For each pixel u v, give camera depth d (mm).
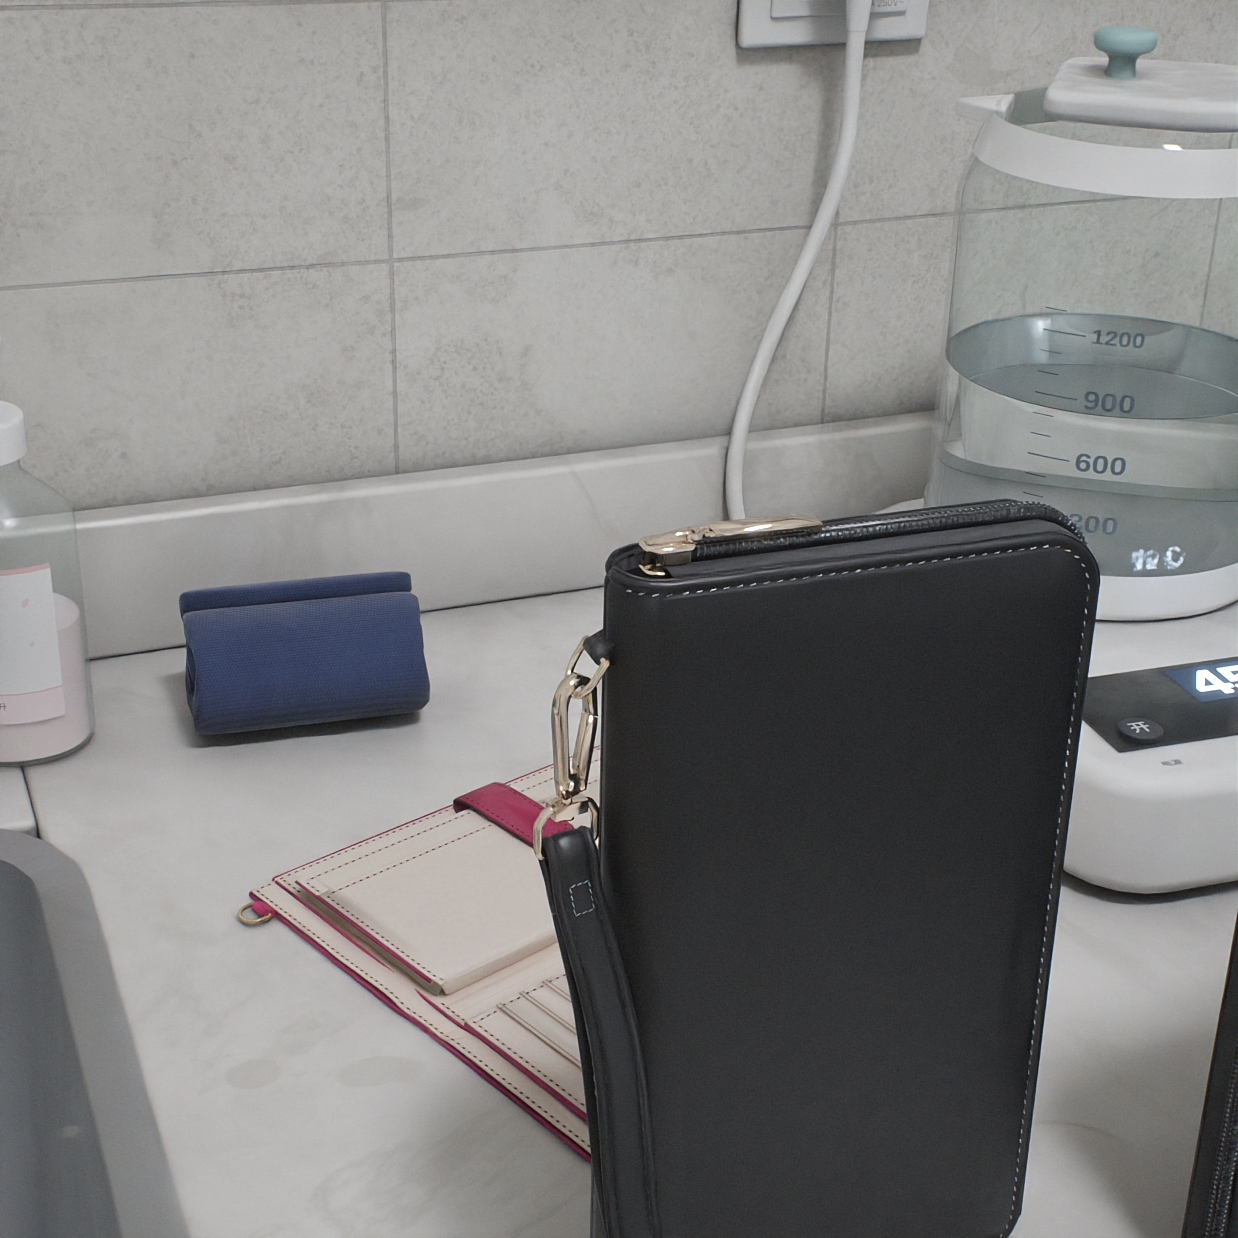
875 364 927
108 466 812
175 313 797
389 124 798
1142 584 756
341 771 749
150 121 764
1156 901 686
